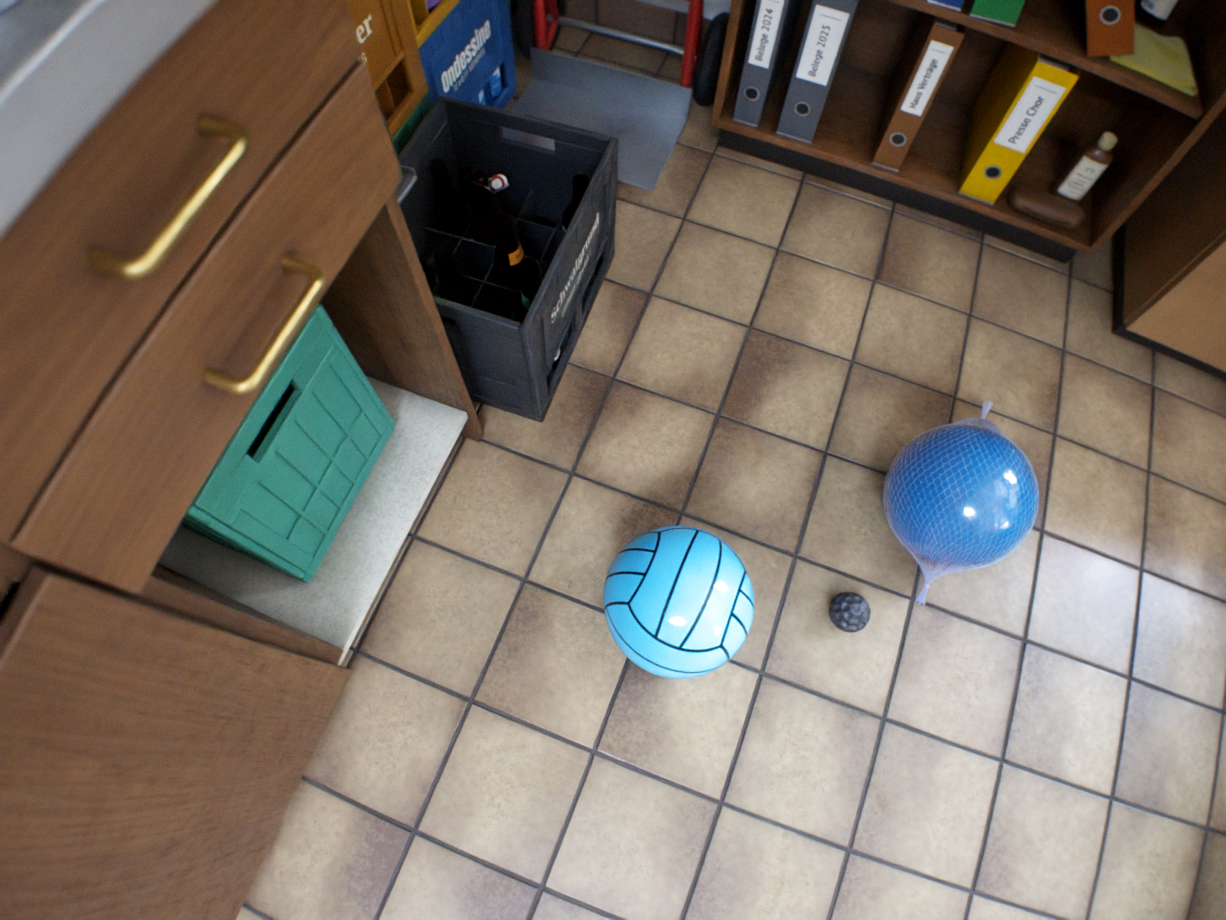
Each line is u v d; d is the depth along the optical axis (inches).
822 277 52.56
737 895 36.82
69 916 19.03
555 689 40.87
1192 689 41.14
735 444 47.12
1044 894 36.67
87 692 17.80
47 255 12.63
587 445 46.87
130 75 11.87
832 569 44.02
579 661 41.50
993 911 36.39
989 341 50.77
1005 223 52.93
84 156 12.58
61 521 15.28
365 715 40.06
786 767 39.44
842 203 55.47
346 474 37.68
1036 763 39.53
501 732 39.90
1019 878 37.05
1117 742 39.94
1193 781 38.91
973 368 49.83
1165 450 47.69
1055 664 41.80
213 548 38.89
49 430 14.16
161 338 16.56
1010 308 52.00
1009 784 39.08
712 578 35.01
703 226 54.28
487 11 49.43
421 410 42.46
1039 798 38.75
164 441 17.92
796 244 53.71
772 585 43.48
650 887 36.93
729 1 57.04
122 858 21.38
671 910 36.50
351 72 19.81
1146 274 47.37
